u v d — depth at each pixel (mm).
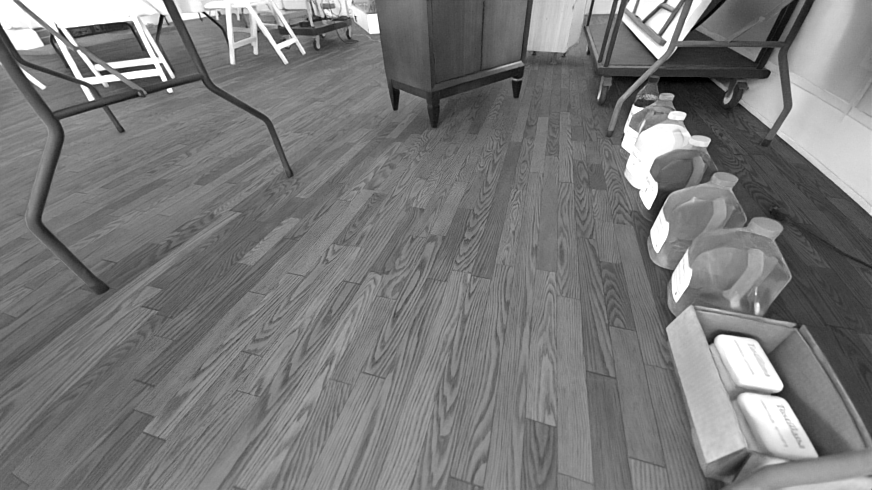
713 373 538
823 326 736
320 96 2196
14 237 1081
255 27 3142
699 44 1263
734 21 2029
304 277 899
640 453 559
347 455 569
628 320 760
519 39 1821
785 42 1199
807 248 928
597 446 568
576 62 2688
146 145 1624
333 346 730
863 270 858
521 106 1930
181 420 625
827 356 682
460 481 535
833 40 1283
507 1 1646
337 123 1806
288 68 2828
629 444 570
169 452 584
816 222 1013
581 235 1000
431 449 571
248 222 1107
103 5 2327
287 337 753
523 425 595
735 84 1675
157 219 1135
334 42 3768
